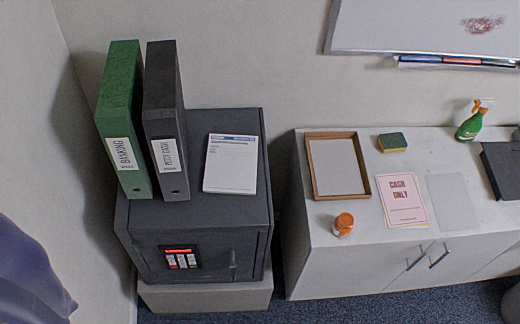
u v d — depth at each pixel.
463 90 1.356
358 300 1.894
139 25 1.072
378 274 1.579
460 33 1.122
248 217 1.144
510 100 1.407
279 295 1.902
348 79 1.297
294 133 1.486
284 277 1.926
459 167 1.412
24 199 0.844
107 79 0.921
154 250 1.256
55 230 1.011
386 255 1.392
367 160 1.415
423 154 1.437
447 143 1.469
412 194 1.344
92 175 1.349
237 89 1.313
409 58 1.168
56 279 0.666
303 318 1.845
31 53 0.879
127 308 1.717
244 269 1.445
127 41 0.993
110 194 1.566
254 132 1.301
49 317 0.730
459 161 1.426
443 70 1.270
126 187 1.105
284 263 1.917
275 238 2.058
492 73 1.283
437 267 1.583
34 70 0.900
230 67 1.230
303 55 1.203
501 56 1.199
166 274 1.455
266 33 1.127
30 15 0.861
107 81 0.918
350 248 1.304
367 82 1.312
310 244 1.255
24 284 0.605
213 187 1.178
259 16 1.076
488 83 1.326
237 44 1.155
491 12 1.050
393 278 1.650
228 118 1.328
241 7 1.048
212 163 1.221
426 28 1.108
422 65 1.168
